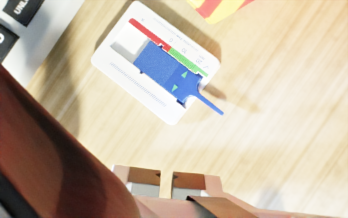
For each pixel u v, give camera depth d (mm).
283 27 420
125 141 435
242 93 420
